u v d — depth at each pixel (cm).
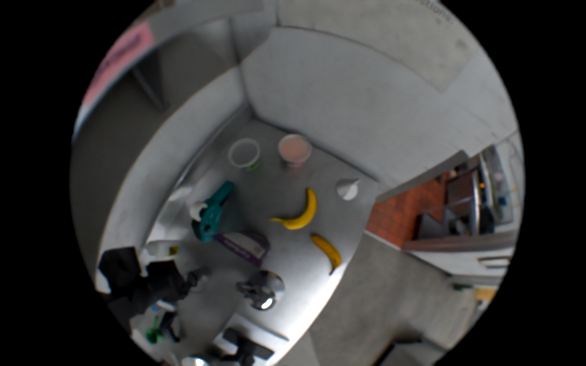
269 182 49.6
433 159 28.4
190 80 25.6
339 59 23.3
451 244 60.2
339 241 43.1
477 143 14.1
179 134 32.5
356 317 92.9
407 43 11.9
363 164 51.2
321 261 40.5
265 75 37.3
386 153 39.6
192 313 27.7
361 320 90.9
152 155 26.0
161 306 23.7
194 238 39.8
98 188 10.5
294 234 43.5
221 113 44.9
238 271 37.4
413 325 76.8
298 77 33.3
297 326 30.7
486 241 28.3
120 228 18.5
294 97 41.0
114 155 13.9
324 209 47.1
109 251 6.1
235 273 37.0
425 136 25.5
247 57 32.5
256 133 57.6
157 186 31.4
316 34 19.8
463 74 8.2
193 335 22.8
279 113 51.9
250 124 59.5
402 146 33.3
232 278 36.2
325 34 19.0
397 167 41.1
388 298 99.7
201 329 25.2
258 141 56.0
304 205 47.2
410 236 127.6
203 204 31.8
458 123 16.0
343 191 47.3
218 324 27.9
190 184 44.2
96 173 9.5
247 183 49.0
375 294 103.0
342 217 46.3
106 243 12.4
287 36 22.5
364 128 37.2
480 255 32.0
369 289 105.8
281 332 29.4
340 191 48.2
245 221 44.0
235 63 35.1
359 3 9.6
